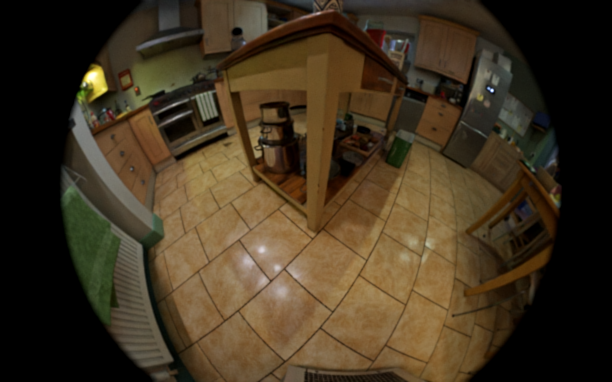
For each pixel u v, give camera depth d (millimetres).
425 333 287
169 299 350
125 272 187
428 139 1812
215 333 312
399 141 1121
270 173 853
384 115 2138
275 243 704
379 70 398
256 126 2142
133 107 708
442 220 790
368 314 431
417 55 1244
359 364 251
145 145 872
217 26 828
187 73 1126
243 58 337
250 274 566
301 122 2272
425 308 389
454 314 290
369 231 766
